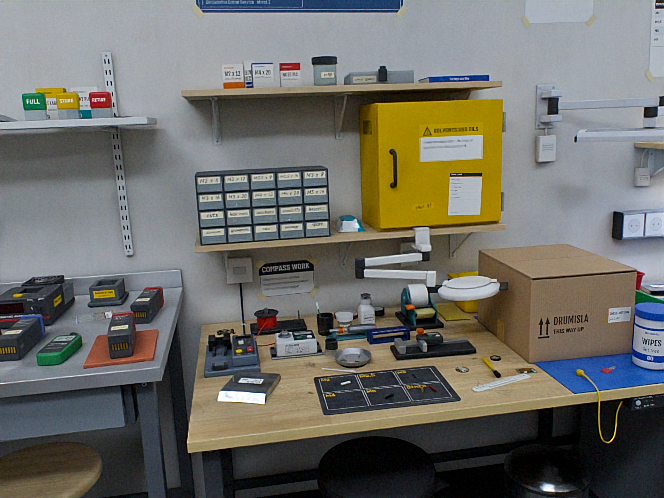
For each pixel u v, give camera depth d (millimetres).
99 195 1885
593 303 1578
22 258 1882
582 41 2058
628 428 1858
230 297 2024
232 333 1917
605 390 1418
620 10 2060
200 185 1816
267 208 1866
